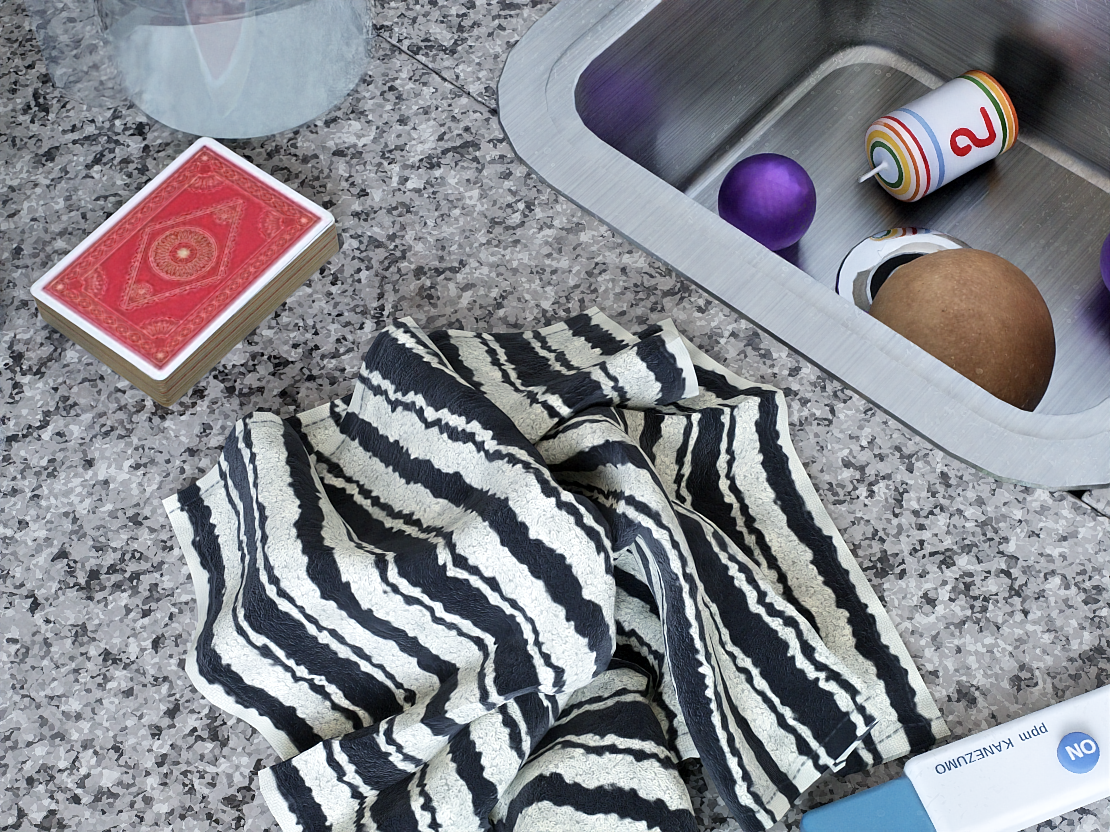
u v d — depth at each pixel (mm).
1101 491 645
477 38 759
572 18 762
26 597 625
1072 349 834
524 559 547
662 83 808
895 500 643
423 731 556
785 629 583
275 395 667
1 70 750
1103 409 661
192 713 602
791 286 690
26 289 692
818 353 674
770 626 586
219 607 607
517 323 683
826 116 907
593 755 558
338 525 596
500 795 560
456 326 683
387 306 688
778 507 636
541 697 573
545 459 596
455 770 557
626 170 720
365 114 737
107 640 616
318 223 686
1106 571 628
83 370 673
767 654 583
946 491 645
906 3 901
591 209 709
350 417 641
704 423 633
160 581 628
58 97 743
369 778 570
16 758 594
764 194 830
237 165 701
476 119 736
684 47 806
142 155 726
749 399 647
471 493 580
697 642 554
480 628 562
